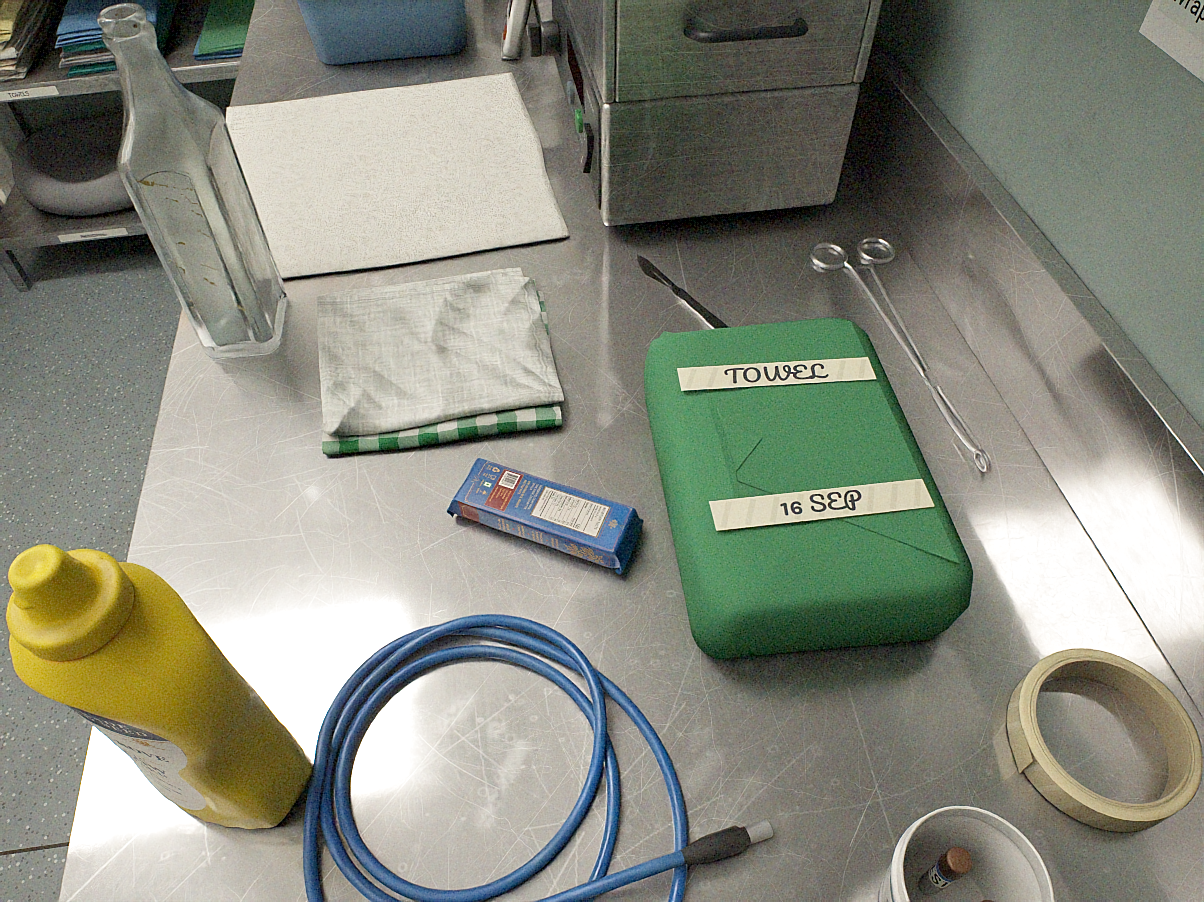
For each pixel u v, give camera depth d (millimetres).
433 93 859
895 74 688
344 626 480
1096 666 447
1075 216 519
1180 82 425
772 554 439
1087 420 505
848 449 482
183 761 337
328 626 480
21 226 2006
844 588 429
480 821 411
